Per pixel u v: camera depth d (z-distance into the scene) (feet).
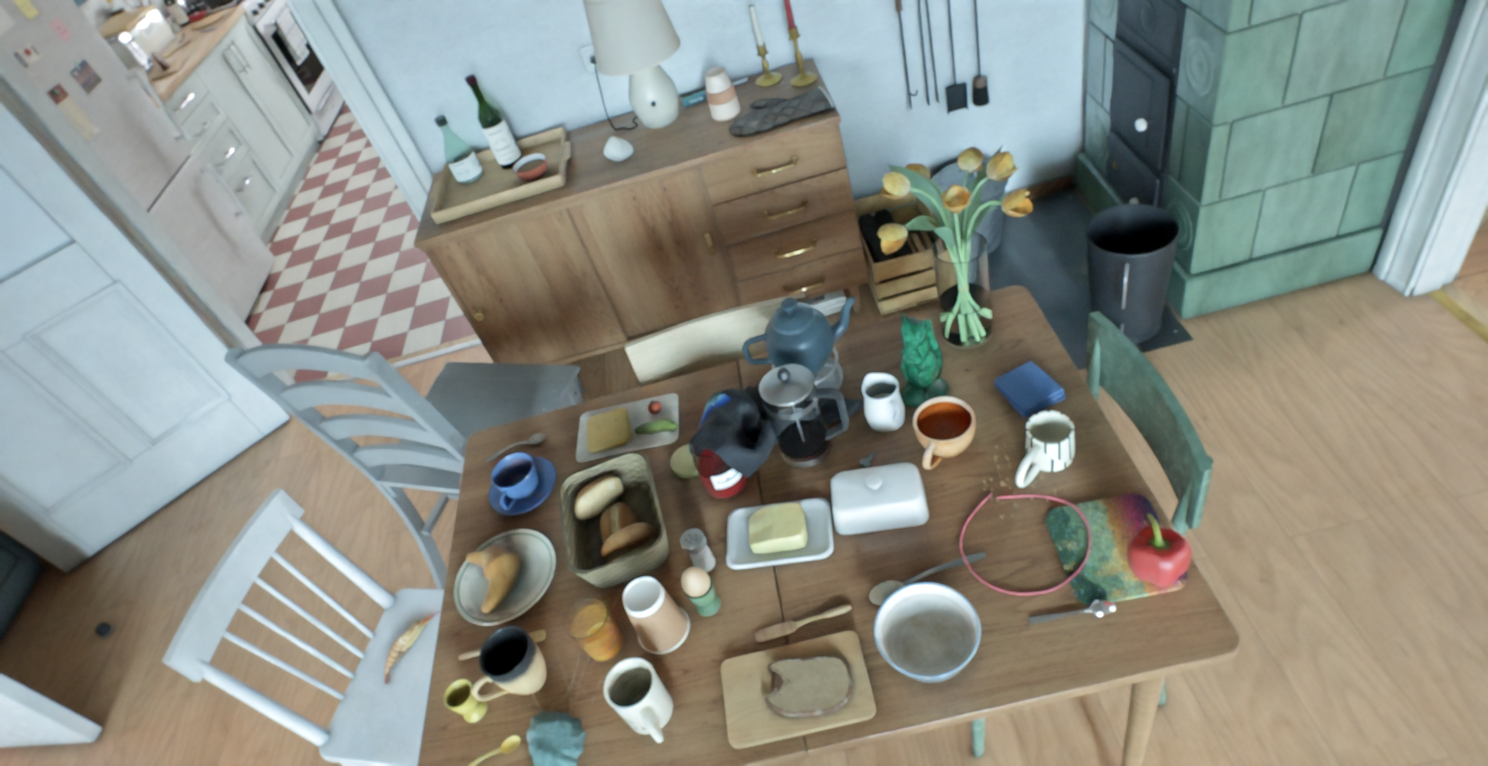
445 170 8.888
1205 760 5.654
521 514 5.444
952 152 9.860
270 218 15.317
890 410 5.016
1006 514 4.542
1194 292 8.130
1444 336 7.495
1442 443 6.797
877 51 8.925
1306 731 5.622
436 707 4.597
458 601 4.995
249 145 14.916
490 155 8.970
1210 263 7.988
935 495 4.743
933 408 4.970
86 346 9.207
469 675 4.688
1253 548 6.589
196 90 13.832
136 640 8.968
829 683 4.061
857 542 4.658
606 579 4.760
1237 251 7.924
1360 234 7.898
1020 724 6.118
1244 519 6.774
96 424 9.582
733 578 4.698
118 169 11.180
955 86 9.134
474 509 5.583
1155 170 8.180
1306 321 7.997
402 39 8.271
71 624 9.402
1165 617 3.940
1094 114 9.245
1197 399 7.694
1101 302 8.126
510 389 7.926
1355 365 7.518
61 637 9.296
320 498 9.818
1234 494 6.948
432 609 6.324
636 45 7.758
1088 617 4.034
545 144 8.935
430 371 11.022
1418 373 7.300
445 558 8.666
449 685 4.675
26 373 8.935
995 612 4.172
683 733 4.142
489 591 4.908
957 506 4.656
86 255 8.863
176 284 9.841
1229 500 6.922
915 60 9.041
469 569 5.156
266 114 15.715
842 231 8.701
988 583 4.276
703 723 4.153
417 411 6.086
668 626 4.390
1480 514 6.328
